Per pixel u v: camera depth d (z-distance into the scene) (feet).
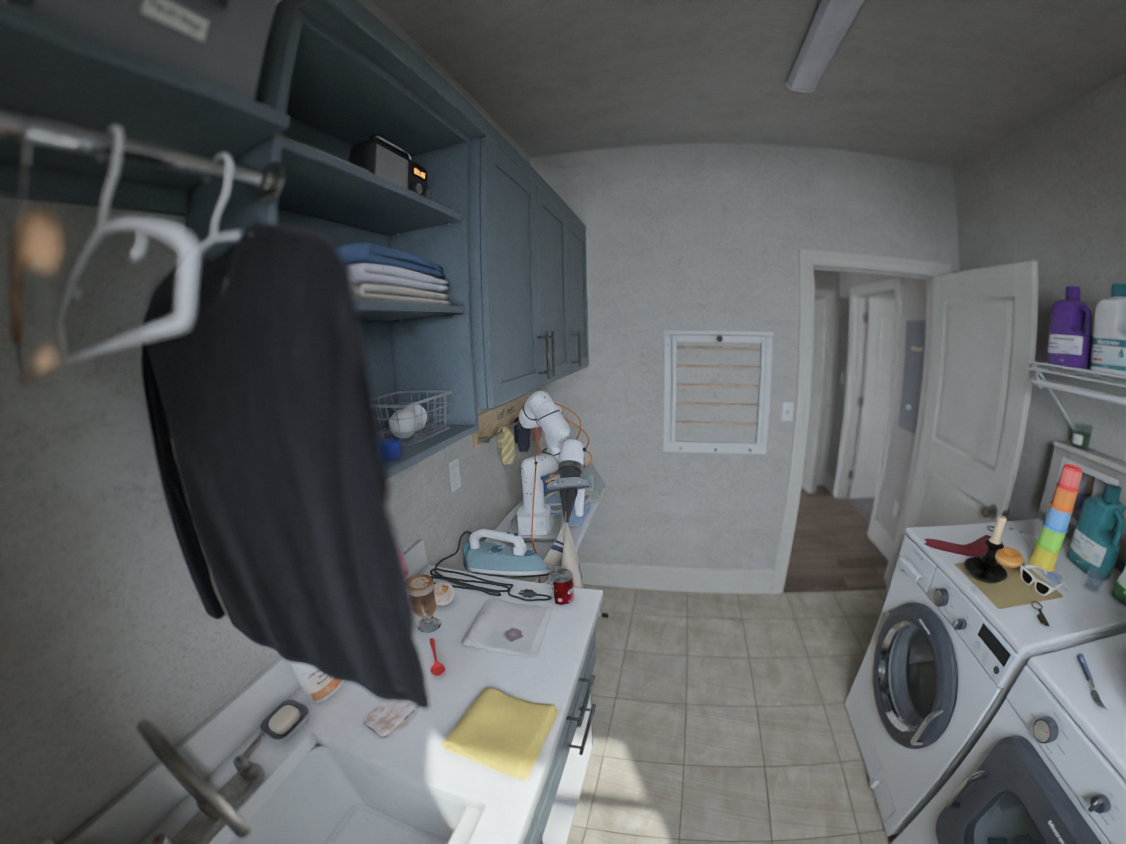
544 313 4.867
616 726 4.895
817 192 5.983
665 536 8.004
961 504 5.000
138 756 0.989
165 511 1.531
